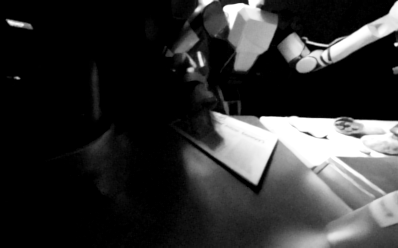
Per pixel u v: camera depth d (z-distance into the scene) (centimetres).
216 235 13.6
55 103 149.7
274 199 17.6
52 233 13.1
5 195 13.5
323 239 13.8
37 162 9.2
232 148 25.6
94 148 11.9
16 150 10.9
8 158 9.5
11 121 35.6
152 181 19.2
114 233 13.4
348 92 126.2
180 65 34.5
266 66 193.7
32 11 453.3
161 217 14.9
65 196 12.7
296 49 56.3
